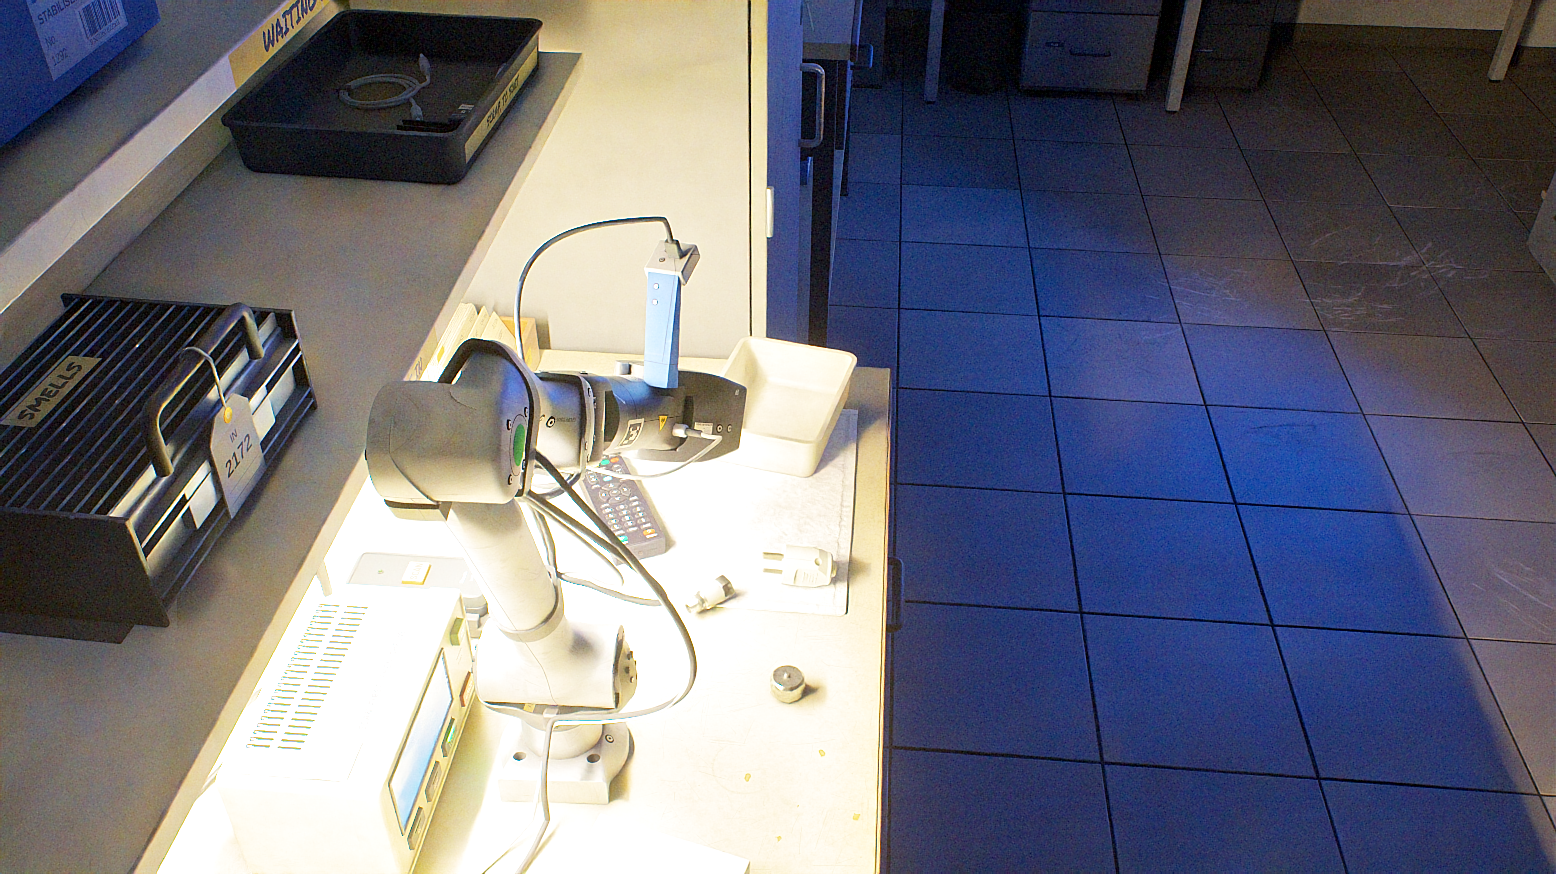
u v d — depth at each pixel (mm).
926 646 2278
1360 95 4238
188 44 618
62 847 579
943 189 3681
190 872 993
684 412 1166
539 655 950
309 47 1219
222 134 1154
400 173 1092
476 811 1039
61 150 525
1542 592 2396
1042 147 3907
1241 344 3053
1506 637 2304
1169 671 2235
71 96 568
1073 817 1996
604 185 1464
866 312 3155
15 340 888
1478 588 2403
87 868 571
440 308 942
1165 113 4112
